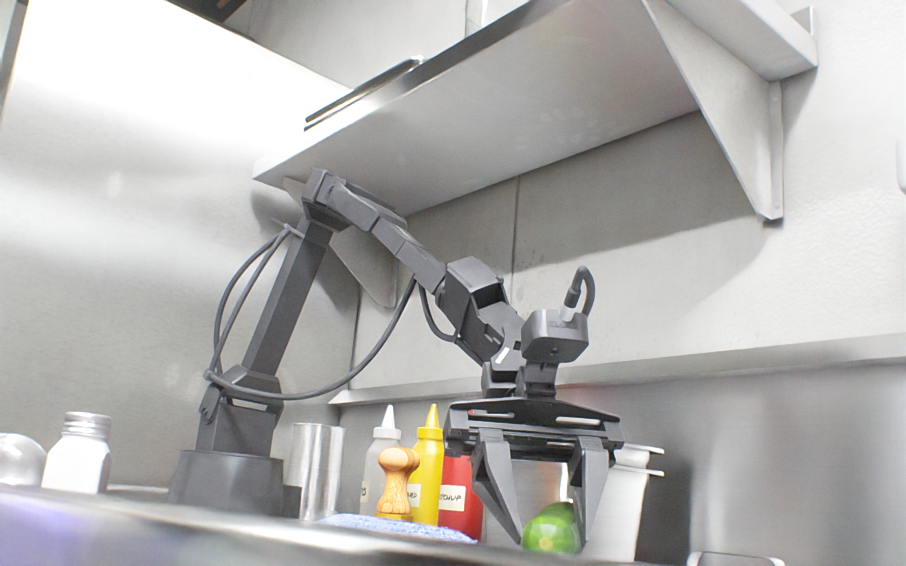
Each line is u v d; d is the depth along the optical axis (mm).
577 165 1180
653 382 957
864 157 849
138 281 1273
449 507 1004
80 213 1229
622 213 1091
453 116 1094
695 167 1015
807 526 781
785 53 887
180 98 1363
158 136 1328
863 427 762
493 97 1035
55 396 1170
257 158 1445
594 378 996
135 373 1250
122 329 1246
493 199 1313
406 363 1394
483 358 776
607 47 905
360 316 1544
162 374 1278
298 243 967
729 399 876
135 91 1313
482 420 668
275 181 1375
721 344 928
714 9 823
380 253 1461
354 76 1794
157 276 1294
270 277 1429
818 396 801
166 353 1287
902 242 799
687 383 921
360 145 1208
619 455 836
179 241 1327
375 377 1457
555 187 1205
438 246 1400
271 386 986
